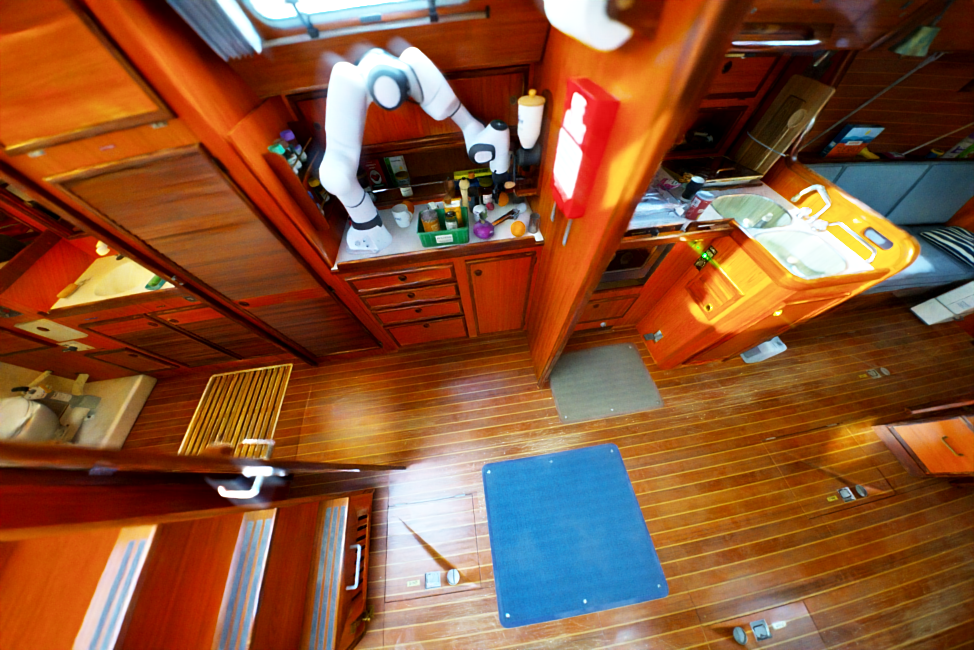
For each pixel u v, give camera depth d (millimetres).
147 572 631
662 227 1080
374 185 1340
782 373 1614
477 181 1261
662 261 1254
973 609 969
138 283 1367
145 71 503
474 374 1730
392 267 1109
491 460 1444
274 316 1291
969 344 1635
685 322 1398
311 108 903
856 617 1002
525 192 1044
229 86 669
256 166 708
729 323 1156
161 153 623
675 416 1514
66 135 548
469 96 954
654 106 398
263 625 810
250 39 585
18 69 446
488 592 1144
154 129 591
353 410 1638
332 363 1831
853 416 1444
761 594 1075
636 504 1291
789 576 1098
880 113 1440
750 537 1187
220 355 1670
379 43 696
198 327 1381
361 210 957
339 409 1646
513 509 1311
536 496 1336
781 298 955
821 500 1241
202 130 614
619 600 1101
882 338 1703
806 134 1068
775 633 1004
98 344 1383
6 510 522
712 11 275
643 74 407
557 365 1730
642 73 409
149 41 473
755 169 1262
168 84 529
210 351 1612
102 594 543
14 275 1028
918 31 735
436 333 1641
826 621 1007
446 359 1801
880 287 1370
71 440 1489
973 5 702
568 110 595
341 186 805
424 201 1279
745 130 1305
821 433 1409
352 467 897
